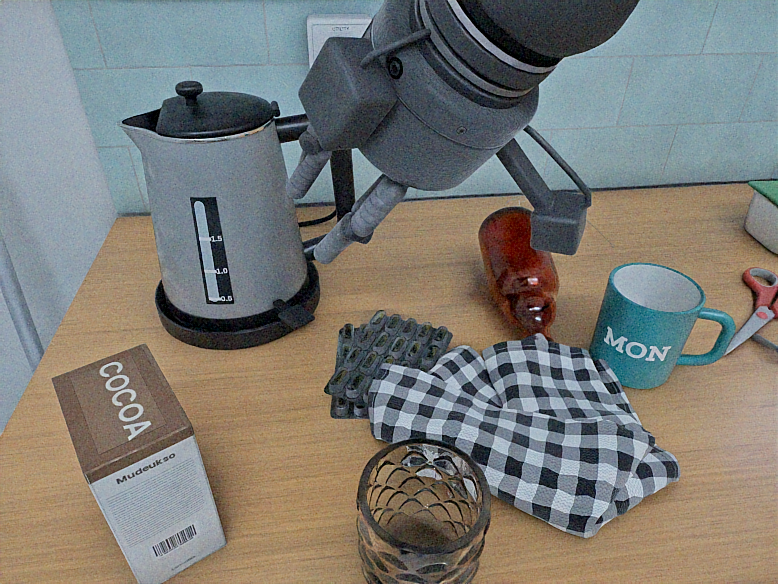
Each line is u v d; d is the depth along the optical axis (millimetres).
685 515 421
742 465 458
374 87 218
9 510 418
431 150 240
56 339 577
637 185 891
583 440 427
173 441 320
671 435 483
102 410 329
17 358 930
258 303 556
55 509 419
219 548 396
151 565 360
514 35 197
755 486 442
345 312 619
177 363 550
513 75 214
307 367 547
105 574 380
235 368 545
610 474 401
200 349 567
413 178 257
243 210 507
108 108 712
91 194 783
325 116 230
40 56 673
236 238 516
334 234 323
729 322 488
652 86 797
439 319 611
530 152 831
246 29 681
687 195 870
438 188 268
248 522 412
